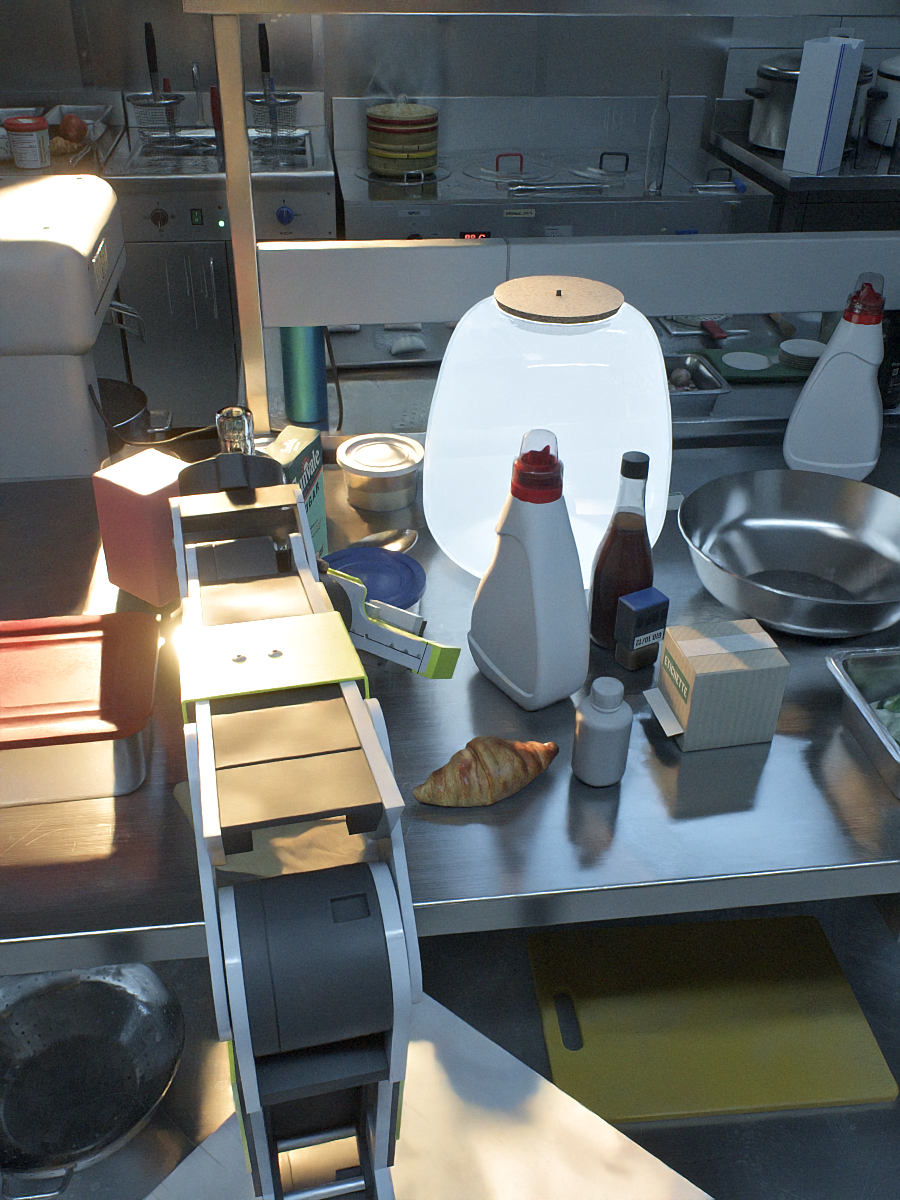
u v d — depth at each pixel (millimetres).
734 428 1569
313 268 1378
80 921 833
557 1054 1465
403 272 1395
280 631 466
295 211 3029
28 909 842
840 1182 1341
